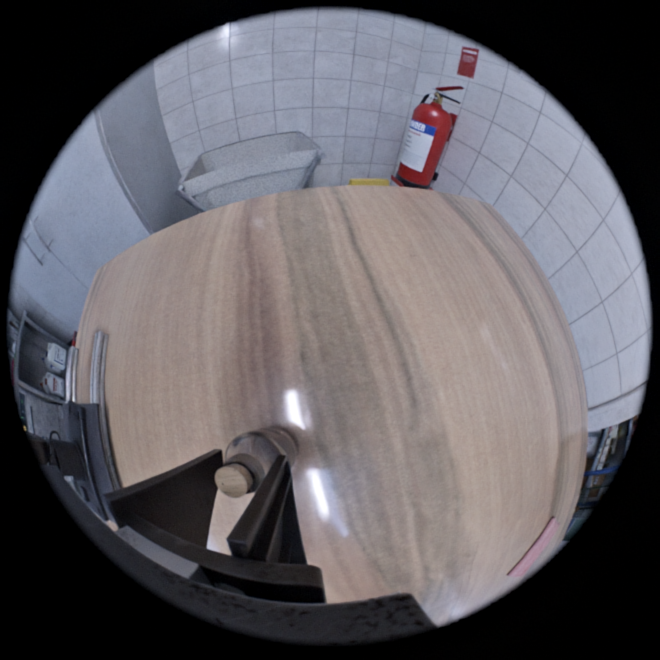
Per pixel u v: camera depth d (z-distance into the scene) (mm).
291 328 195
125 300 200
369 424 162
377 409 168
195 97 224
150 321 189
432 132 379
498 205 406
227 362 178
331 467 145
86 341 165
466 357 190
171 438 140
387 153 719
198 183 351
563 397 164
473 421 162
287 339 190
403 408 168
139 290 207
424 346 194
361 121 539
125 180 200
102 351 156
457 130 365
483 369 185
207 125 371
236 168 362
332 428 160
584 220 125
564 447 123
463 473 138
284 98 377
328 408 167
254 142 489
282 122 483
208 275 218
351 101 436
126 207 247
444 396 173
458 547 91
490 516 106
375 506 129
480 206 351
